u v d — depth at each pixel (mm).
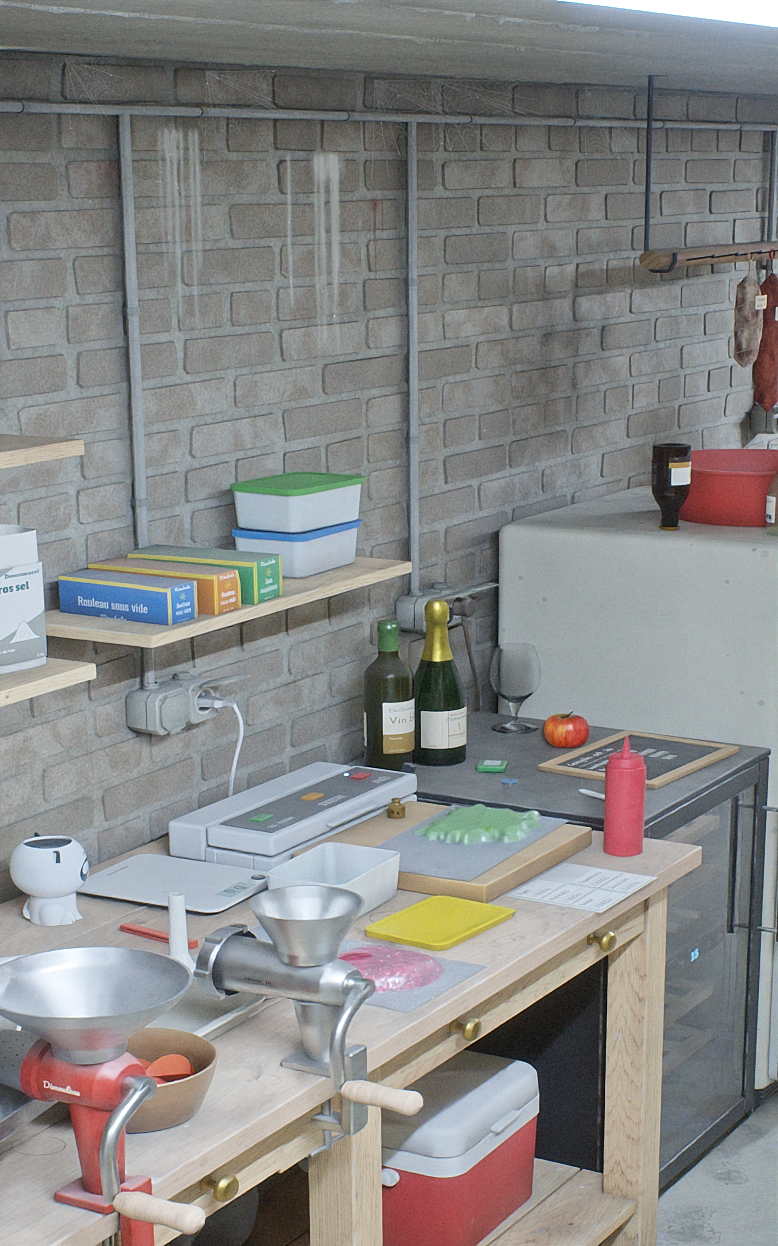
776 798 3687
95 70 2826
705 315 4523
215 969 2366
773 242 3922
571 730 3583
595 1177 3314
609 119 3997
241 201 3136
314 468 3393
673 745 3601
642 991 3137
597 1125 3380
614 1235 3275
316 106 3250
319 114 3218
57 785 2984
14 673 2513
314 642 3468
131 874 2961
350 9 1990
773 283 3834
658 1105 3234
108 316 2923
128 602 2790
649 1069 3184
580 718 3599
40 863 2766
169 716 3069
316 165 3269
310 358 3343
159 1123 2198
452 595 3606
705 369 4570
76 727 2998
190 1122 2227
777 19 919
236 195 3124
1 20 2108
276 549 3071
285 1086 2312
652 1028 3170
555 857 3028
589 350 4108
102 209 2879
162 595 2761
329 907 2370
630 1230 3258
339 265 3367
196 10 2004
